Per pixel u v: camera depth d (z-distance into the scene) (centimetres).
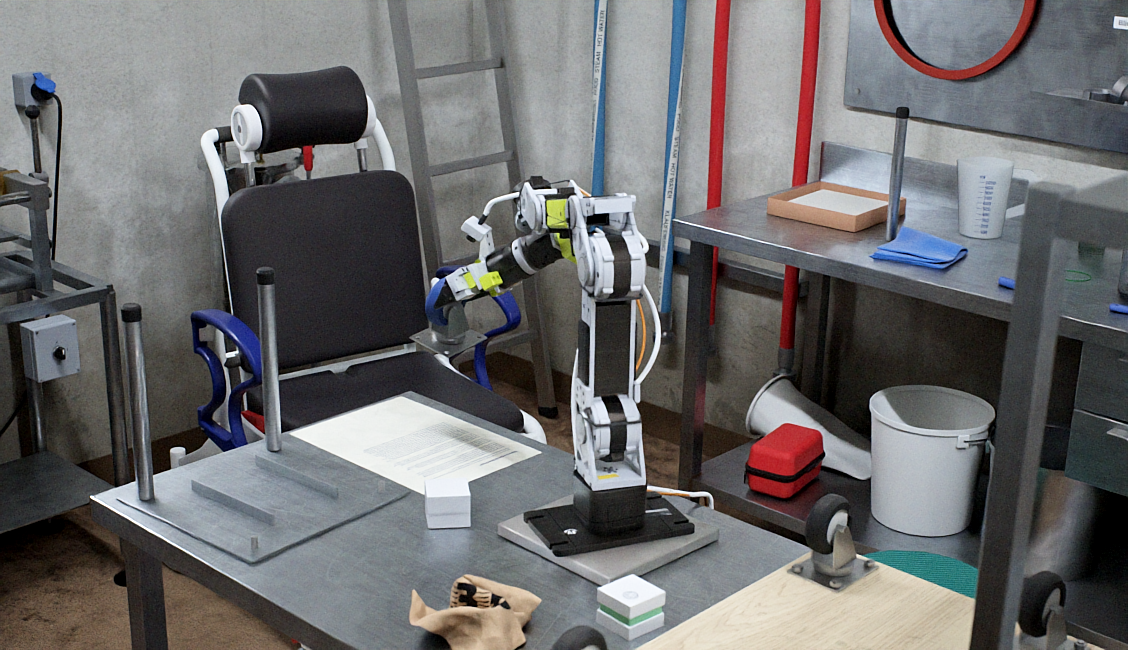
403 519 219.6
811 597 196.4
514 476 234.5
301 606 195.3
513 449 244.0
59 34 369.4
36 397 376.1
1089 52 335.7
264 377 236.0
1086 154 343.8
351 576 203.2
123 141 389.4
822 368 402.5
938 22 358.9
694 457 369.0
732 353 428.1
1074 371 358.3
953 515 342.1
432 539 213.9
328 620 192.2
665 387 448.5
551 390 464.1
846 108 384.0
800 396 390.6
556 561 207.5
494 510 223.1
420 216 429.5
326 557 208.1
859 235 341.3
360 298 337.1
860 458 381.3
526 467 237.8
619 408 208.3
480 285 230.0
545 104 454.7
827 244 333.6
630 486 209.8
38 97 361.2
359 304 337.2
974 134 361.6
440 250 429.3
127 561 227.3
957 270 317.2
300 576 202.8
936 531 342.8
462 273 230.1
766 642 185.6
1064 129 343.9
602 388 208.4
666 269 427.7
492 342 448.8
